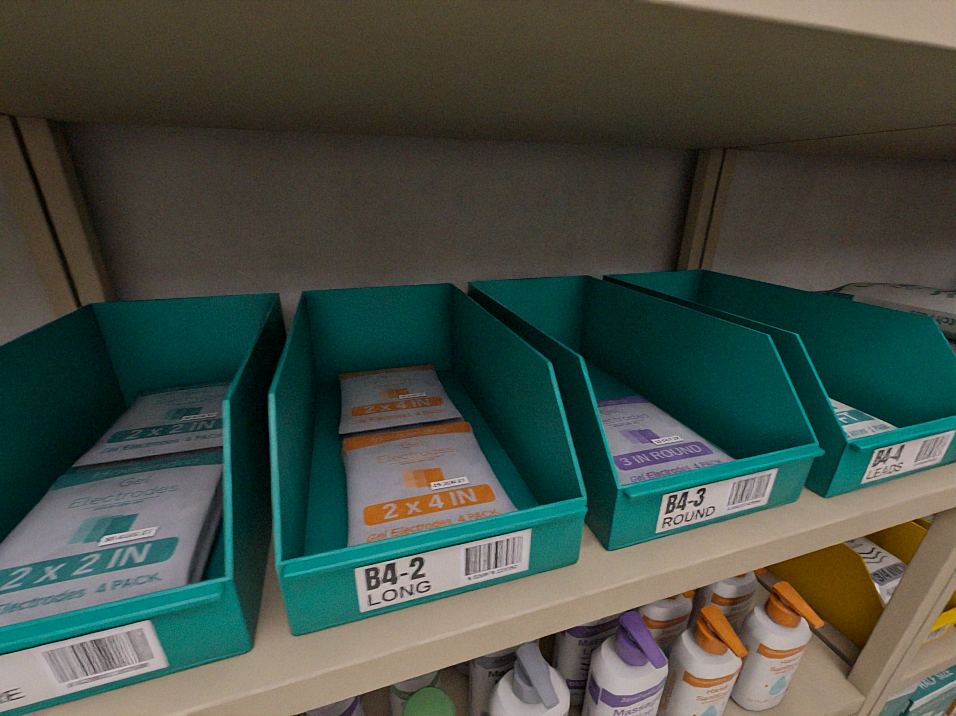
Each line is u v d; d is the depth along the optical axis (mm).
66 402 395
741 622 554
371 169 569
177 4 160
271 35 191
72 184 453
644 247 741
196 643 226
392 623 256
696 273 679
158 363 493
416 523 297
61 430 384
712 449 386
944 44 201
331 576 238
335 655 238
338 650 241
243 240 555
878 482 380
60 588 237
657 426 420
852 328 490
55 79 271
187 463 350
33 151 428
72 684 211
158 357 491
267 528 308
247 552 250
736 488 325
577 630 461
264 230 558
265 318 405
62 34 192
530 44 200
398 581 254
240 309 499
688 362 456
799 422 349
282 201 552
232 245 553
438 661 256
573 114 380
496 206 637
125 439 379
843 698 525
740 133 493
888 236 913
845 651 579
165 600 206
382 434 409
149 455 361
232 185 529
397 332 568
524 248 675
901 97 304
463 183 611
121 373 485
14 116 422
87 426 422
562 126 450
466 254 651
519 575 285
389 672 246
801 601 458
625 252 733
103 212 501
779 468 334
